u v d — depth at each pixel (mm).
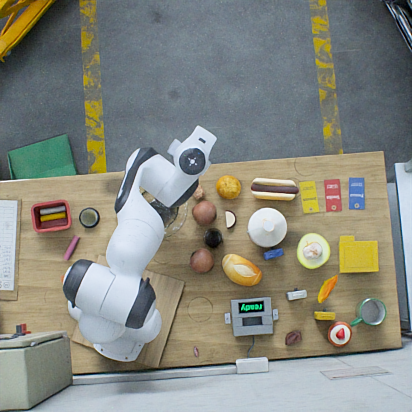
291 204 2586
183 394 1860
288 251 2571
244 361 2223
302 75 3527
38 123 3522
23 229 2590
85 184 2602
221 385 1987
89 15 3569
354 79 3523
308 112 3510
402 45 3536
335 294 2555
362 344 2537
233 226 2582
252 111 3514
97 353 2546
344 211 2582
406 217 2957
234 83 3528
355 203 2581
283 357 2537
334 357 2506
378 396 1547
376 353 2495
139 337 2174
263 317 2509
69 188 2601
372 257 2514
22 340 1773
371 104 3510
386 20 3549
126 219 1940
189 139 2228
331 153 3490
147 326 2164
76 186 2602
